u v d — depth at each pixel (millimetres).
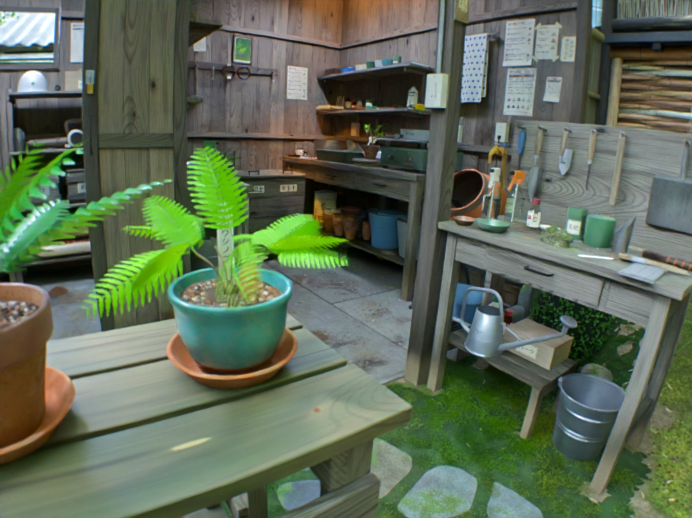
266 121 3630
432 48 2952
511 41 2413
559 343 1457
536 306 1951
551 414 1530
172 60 1627
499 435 1429
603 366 1737
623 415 1057
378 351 2035
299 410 351
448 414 1556
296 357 438
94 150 1536
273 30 3432
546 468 1251
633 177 1301
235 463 283
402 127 3328
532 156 1624
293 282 2933
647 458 1263
